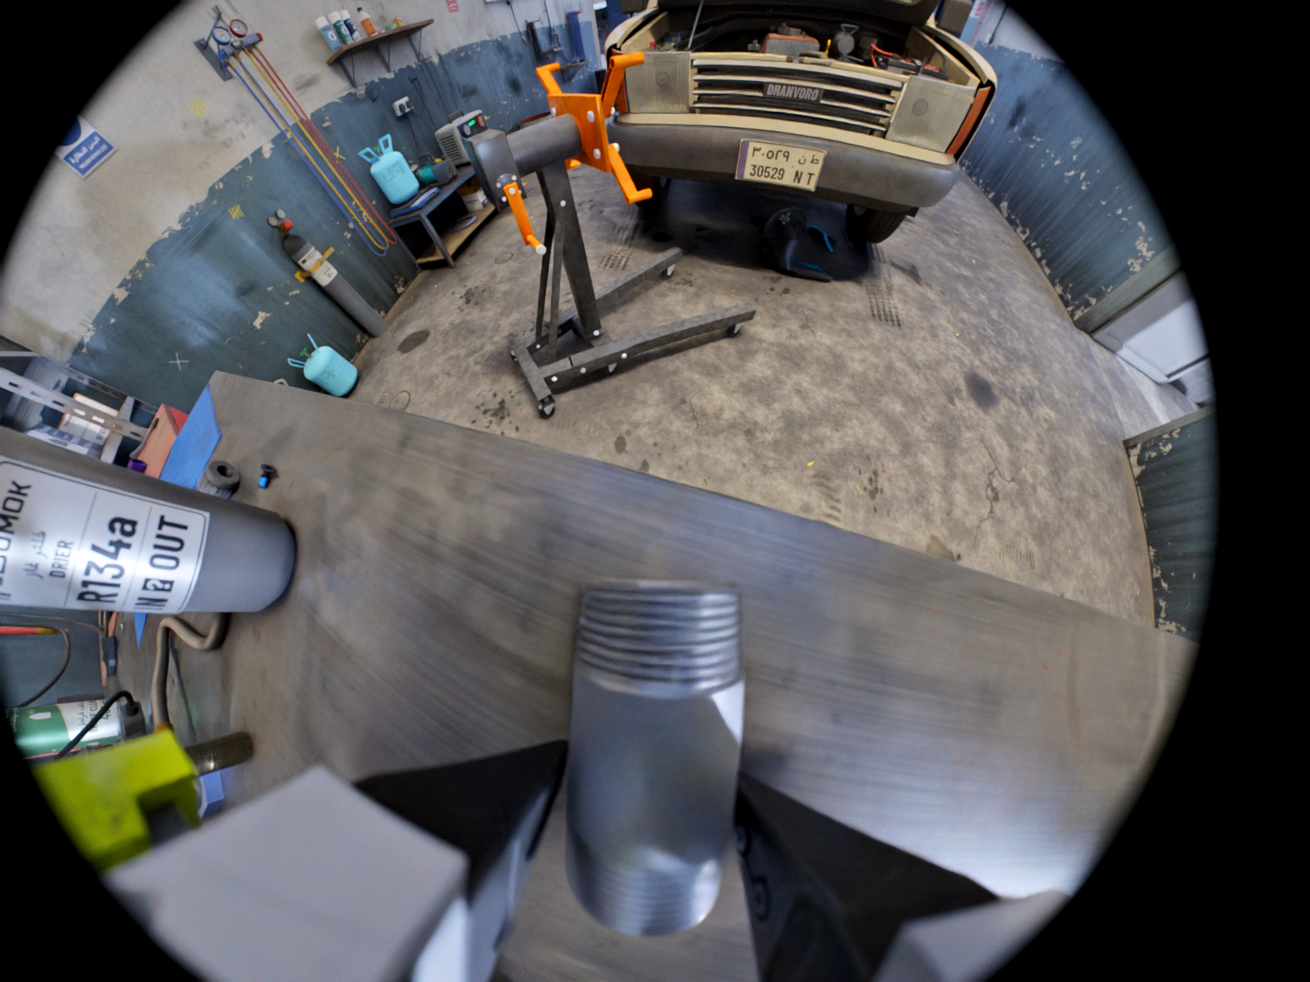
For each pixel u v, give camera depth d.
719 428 1.045
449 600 0.102
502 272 1.655
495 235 1.883
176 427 0.326
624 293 1.241
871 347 1.023
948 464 0.804
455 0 0.895
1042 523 0.618
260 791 0.084
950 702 0.056
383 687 0.095
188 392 0.842
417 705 0.091
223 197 0.665
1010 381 0.811
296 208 0.991
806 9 0.521
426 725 0.088
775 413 1.020
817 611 0.078
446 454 0.124
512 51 1.517
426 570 0.108
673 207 1.606
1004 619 0.058
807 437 0.966
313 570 0.120
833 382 1.010
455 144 1.456
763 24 0.638
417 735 0.087
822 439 0.952
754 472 0.969
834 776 0.059
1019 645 0.053
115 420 0.344
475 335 1.480
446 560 0.107
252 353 1.091
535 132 0.464
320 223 1.145
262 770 0.089
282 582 0.115
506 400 1.276
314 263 1.140
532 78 1.867
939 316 0.997
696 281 1.316
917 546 0.758
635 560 0.095
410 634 0.100
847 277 1.172
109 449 0.341
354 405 0.152
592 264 1.504
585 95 0.393
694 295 1.284
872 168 0.608
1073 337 0.745
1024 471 0.696
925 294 1.053
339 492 0.132
